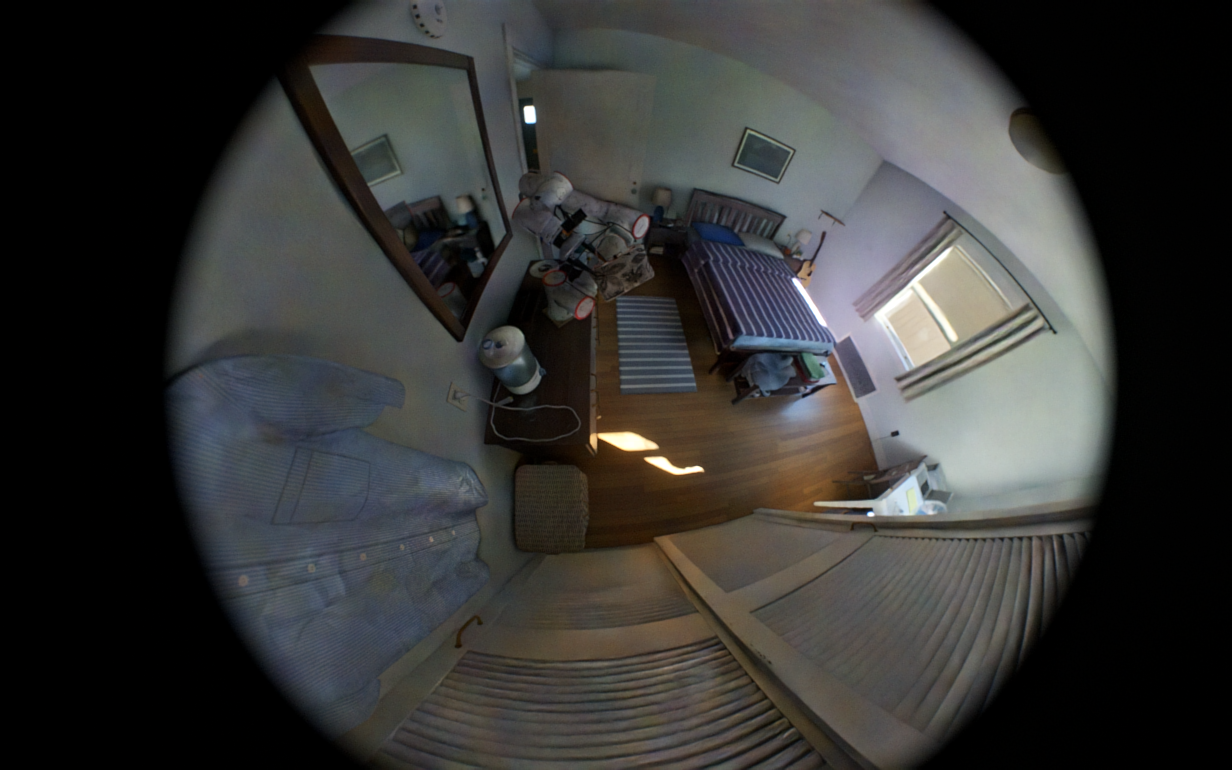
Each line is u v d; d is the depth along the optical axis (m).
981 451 0.659
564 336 0.991
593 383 1.405
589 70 0.718
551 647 0.334
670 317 2.259
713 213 2.170
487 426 0.754
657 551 1.122
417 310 0.404
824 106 0.835
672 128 1.326
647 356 1.995
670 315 2.273
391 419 0.324
